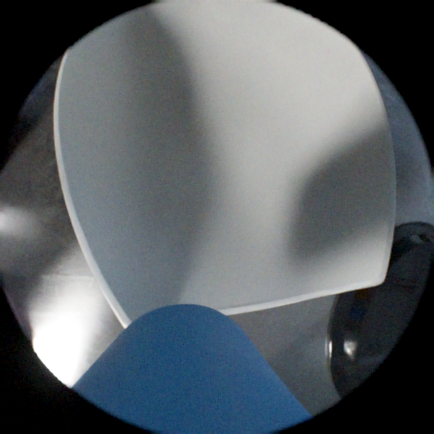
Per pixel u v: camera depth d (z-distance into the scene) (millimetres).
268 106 168
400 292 152
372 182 110
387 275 153
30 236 165
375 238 102
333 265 110
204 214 137
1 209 167
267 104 169
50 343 154
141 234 118
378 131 108
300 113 154
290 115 159
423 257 156
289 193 138
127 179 131
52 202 169
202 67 177
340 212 120
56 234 165
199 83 175
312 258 116
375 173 109
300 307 162
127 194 126
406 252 156
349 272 105
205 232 131
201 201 142
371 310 150
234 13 168
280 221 132
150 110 163
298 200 134
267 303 107
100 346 155
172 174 147
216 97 174
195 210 138
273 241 126
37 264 162
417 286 152
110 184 120
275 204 138
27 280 160
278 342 159
